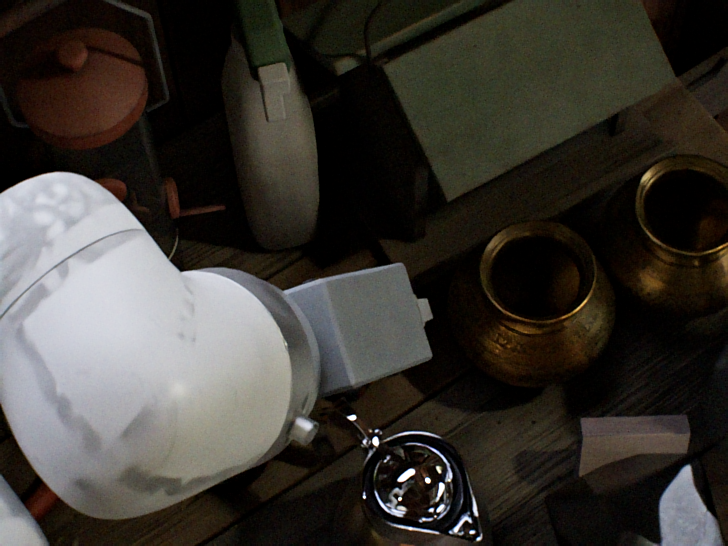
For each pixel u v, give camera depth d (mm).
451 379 1157
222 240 1214
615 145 1228
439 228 1198
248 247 1211
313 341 596
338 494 1118
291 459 1131
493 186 1214
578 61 1086
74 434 499
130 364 497
